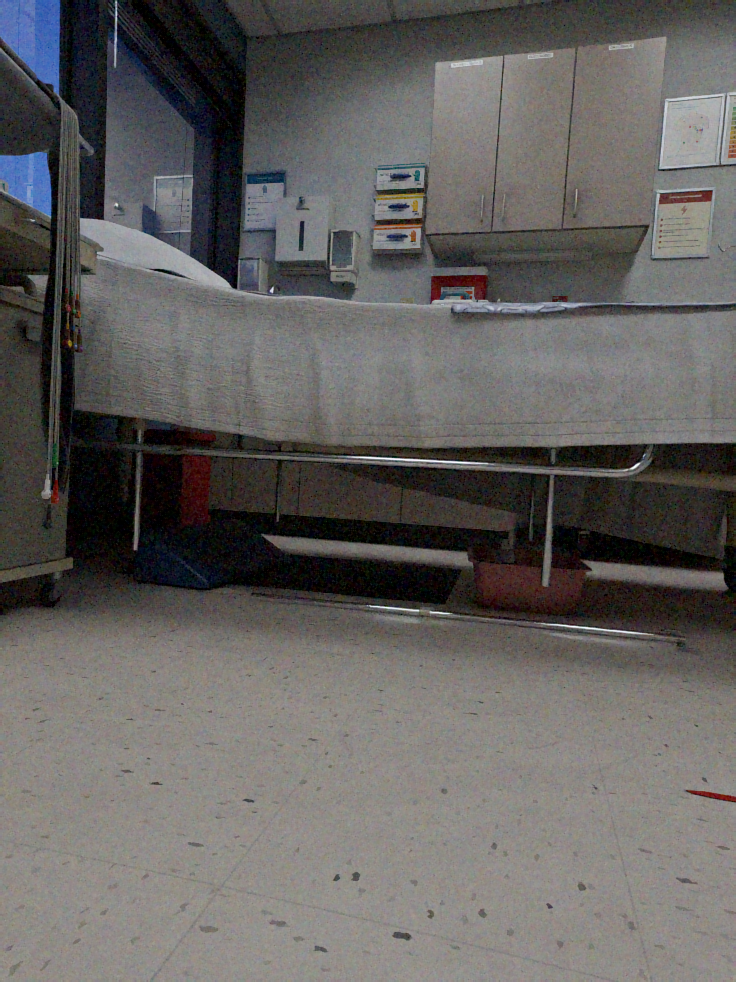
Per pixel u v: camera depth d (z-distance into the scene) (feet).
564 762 2.484
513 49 10.507
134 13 8.701
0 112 3.259
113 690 2.968
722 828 2.095
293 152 11.427
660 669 3.810
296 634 4.092
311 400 4.364
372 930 1.536
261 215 11.576
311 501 9.333
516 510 7.377
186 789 2.123
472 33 10.657
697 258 9.913
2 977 1.363
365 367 4.330
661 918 1.649
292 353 4.507
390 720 2.785
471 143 9.620
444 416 4.189
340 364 4.397
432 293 10.478
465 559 8.129
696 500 6.842
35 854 1.760
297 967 1.416
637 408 3.954
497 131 9.528
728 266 9.816
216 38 10.553
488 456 4.753
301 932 1.517
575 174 9.280
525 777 2.341
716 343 4.001
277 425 4.442
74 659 3.382
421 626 4.489
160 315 4.786
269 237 11.565
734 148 9.762
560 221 9.338
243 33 11.446
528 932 1.563
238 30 11.276
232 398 4.512
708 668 3.900
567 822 2.059
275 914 1.570
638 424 3.959
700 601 6.153
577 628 4.585
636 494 7.020
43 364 3.919
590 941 1.550
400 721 2.780
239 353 4.568
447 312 4.339
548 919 1.613
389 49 10.987
